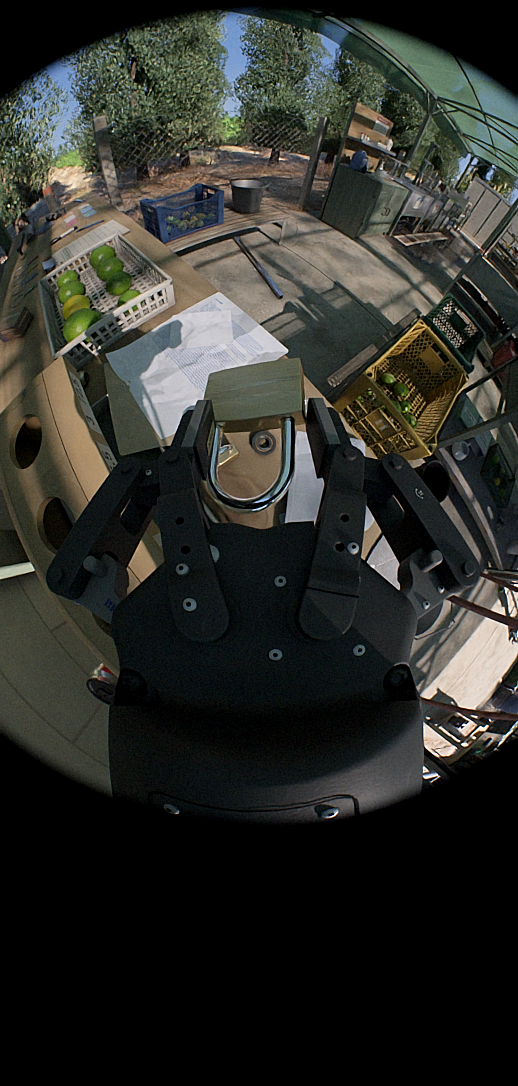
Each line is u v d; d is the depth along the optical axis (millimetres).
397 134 2399
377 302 1770
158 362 392
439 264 2463
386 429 754
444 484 1030
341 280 1808
